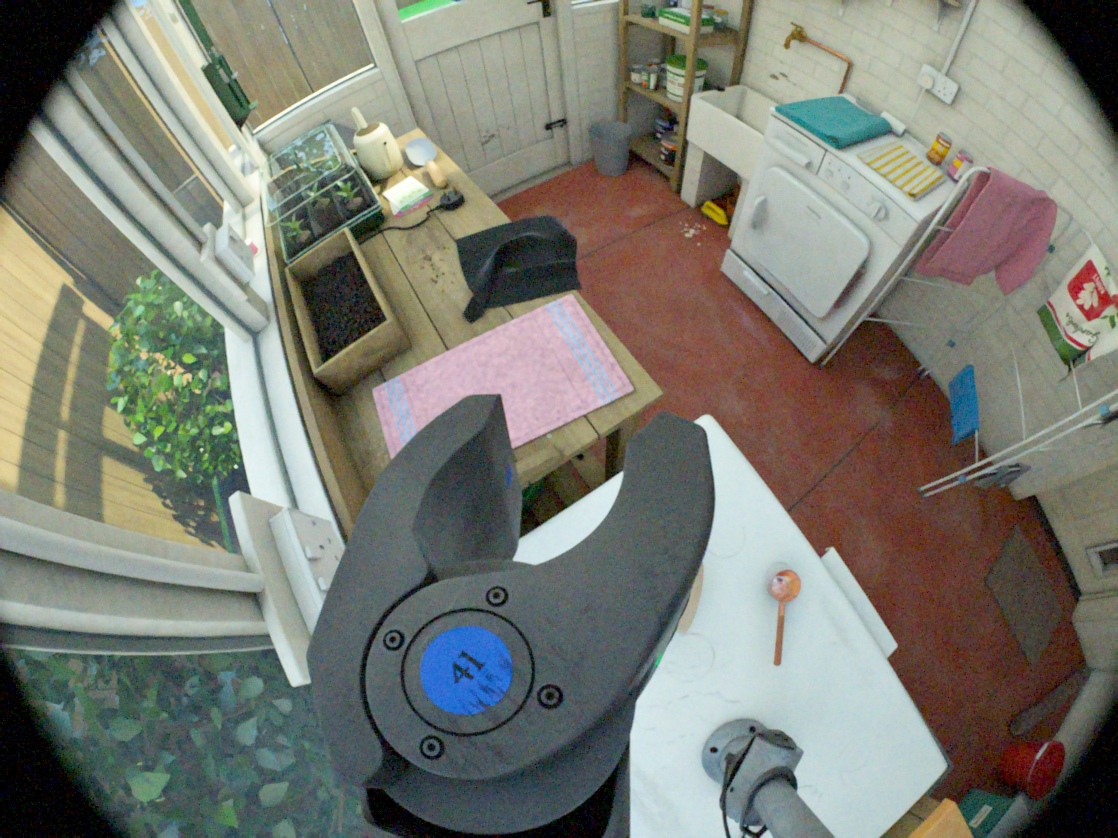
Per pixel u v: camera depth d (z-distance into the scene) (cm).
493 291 74.4
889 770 38.6
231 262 51.7
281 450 56.4
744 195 160.1
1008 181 56.8
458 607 7.8
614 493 60.4
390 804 7.4
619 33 147.2
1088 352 53.7
